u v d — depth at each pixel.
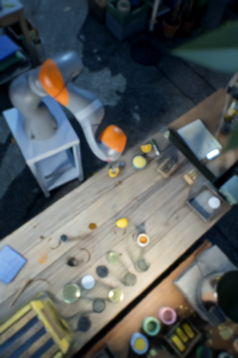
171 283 1.546
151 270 1.487
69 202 1.595
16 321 1.247
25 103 1.459
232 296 1.155
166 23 3.209
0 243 1.477
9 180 2.514
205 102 2.025
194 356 1.418
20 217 2.393
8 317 1.327
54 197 2.487
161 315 1.388
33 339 1.317
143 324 1.406
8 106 2.817
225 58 0.263
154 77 3.125
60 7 3.435
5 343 1.301
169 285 1.541
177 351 1.395
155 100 3.001
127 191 1.651
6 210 2.406
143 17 3.227
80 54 3.166
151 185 1.679
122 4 3.095
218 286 1.174
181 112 2.968
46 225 1.534
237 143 0.234
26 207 2.431
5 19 2.199
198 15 3.364
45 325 1.198
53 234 1.518
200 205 1.649
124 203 1.620
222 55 0.266
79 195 1.616
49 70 1.102
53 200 2.476
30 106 1.491
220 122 1.967
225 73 3.238
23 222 2.376
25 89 1.425
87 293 1.417
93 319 1.374
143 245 1.490
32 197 2.470
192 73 3.195
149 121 2.889
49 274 1.437
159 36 3.382
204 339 1.452
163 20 3.221
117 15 3.047
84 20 3.382
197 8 3.349
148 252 1.523
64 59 1.125
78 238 1.521
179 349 1.419
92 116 1.202
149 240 1.549
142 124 2.867
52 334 1.187
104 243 1.522
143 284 1.457
